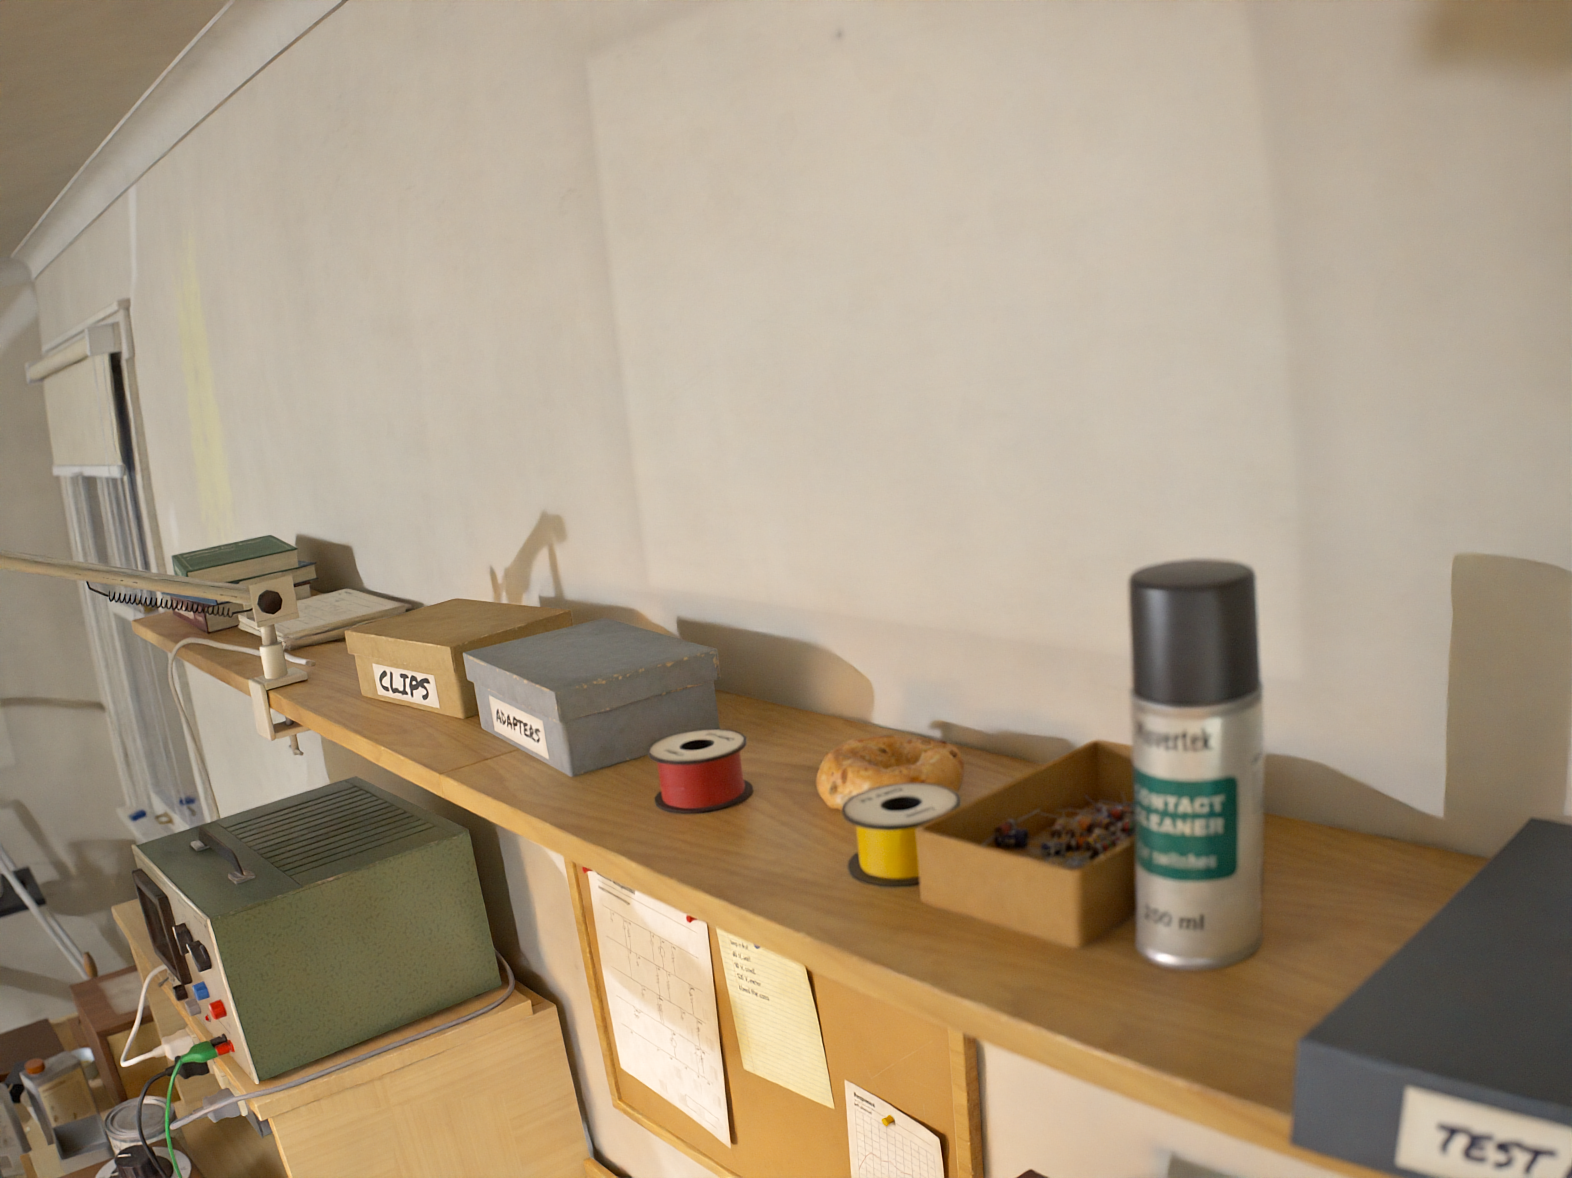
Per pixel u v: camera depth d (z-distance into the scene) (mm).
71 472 3010
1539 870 510
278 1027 1276
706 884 716
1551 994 406
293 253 1643
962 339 815
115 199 2390
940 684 899
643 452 1108
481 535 1371
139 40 1562
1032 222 751
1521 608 572
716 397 1016
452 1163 1384
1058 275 746
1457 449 582
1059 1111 896
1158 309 700
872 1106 1048
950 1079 965
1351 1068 396
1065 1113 892
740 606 1052
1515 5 496
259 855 1387
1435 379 583
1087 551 778
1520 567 569
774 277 935
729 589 1058
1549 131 503
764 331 956
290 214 1629
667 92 979
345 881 1321
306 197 1575
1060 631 808
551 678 932
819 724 971
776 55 879
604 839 796
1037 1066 905
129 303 2421
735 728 985
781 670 1030
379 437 1528
